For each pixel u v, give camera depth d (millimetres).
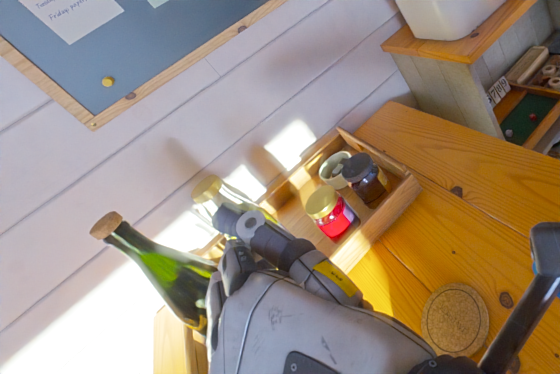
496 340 136
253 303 160
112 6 633
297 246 188
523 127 1060
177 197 754
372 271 585
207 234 802
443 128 793
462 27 754
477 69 1203
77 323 691
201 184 521
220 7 732
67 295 674
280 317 155
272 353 150
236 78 781
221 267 201
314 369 141
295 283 171
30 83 597
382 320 155
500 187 596
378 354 140
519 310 134
